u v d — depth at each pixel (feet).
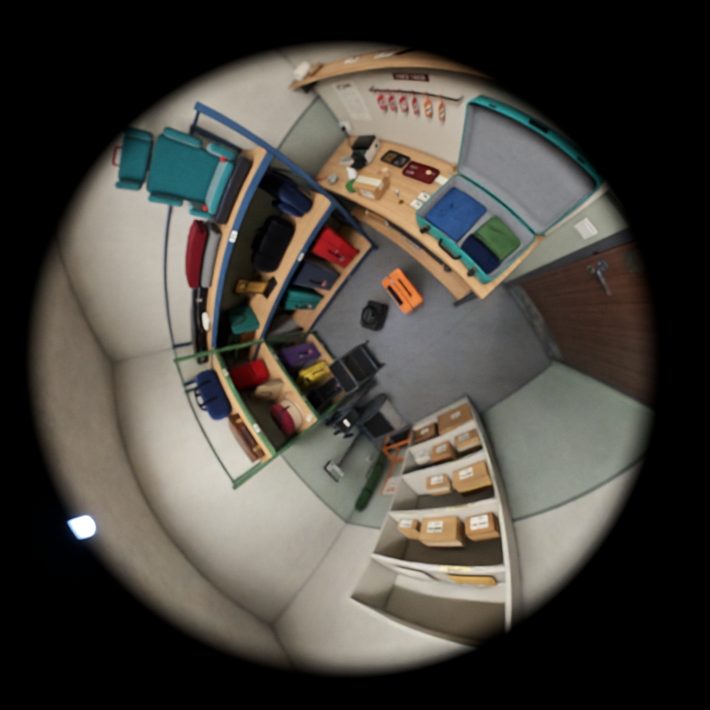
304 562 2.402
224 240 1.962
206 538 1.613
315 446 5.722
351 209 4.543
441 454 3.519
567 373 1.890
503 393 3.844
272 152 1.011
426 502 3.033
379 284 5.396
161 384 3.110
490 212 1.300
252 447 3.139
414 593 0.887
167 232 1.572
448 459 3.368
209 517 2.053
